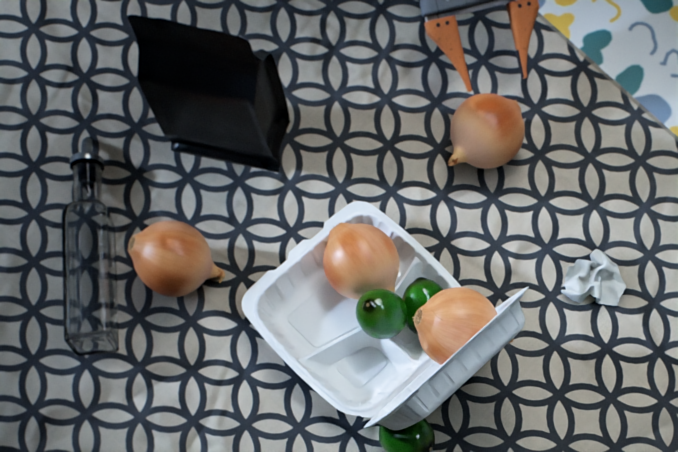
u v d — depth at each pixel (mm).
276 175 1694
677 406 1625
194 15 1745
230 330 1647
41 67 1728
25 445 1614
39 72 1726
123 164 1697
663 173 1695
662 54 1733
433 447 1613
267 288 1620
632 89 1722
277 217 1681
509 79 1724
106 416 1623
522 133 1651
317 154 1701
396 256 1611
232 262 1668
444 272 1633
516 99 1718
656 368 1636
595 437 1616
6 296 1657
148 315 1652
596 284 1636
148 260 1590
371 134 1707
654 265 1667
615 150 1702
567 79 1724
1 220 1680
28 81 1723
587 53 1734
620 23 1743
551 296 1657
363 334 1623
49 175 1694
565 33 1740
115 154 1701
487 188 1690
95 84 1722
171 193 1689
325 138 1706
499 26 1741
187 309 1654
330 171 1696
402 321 1582
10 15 1744
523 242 1674
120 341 1644
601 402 1626
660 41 1737
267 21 1743
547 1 1750
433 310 1468
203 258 1608
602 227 1678
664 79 1725
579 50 1734
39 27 1740
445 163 1698
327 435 1617
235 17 1744
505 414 1623
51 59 1730
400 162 1698
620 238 1675
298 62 1730
